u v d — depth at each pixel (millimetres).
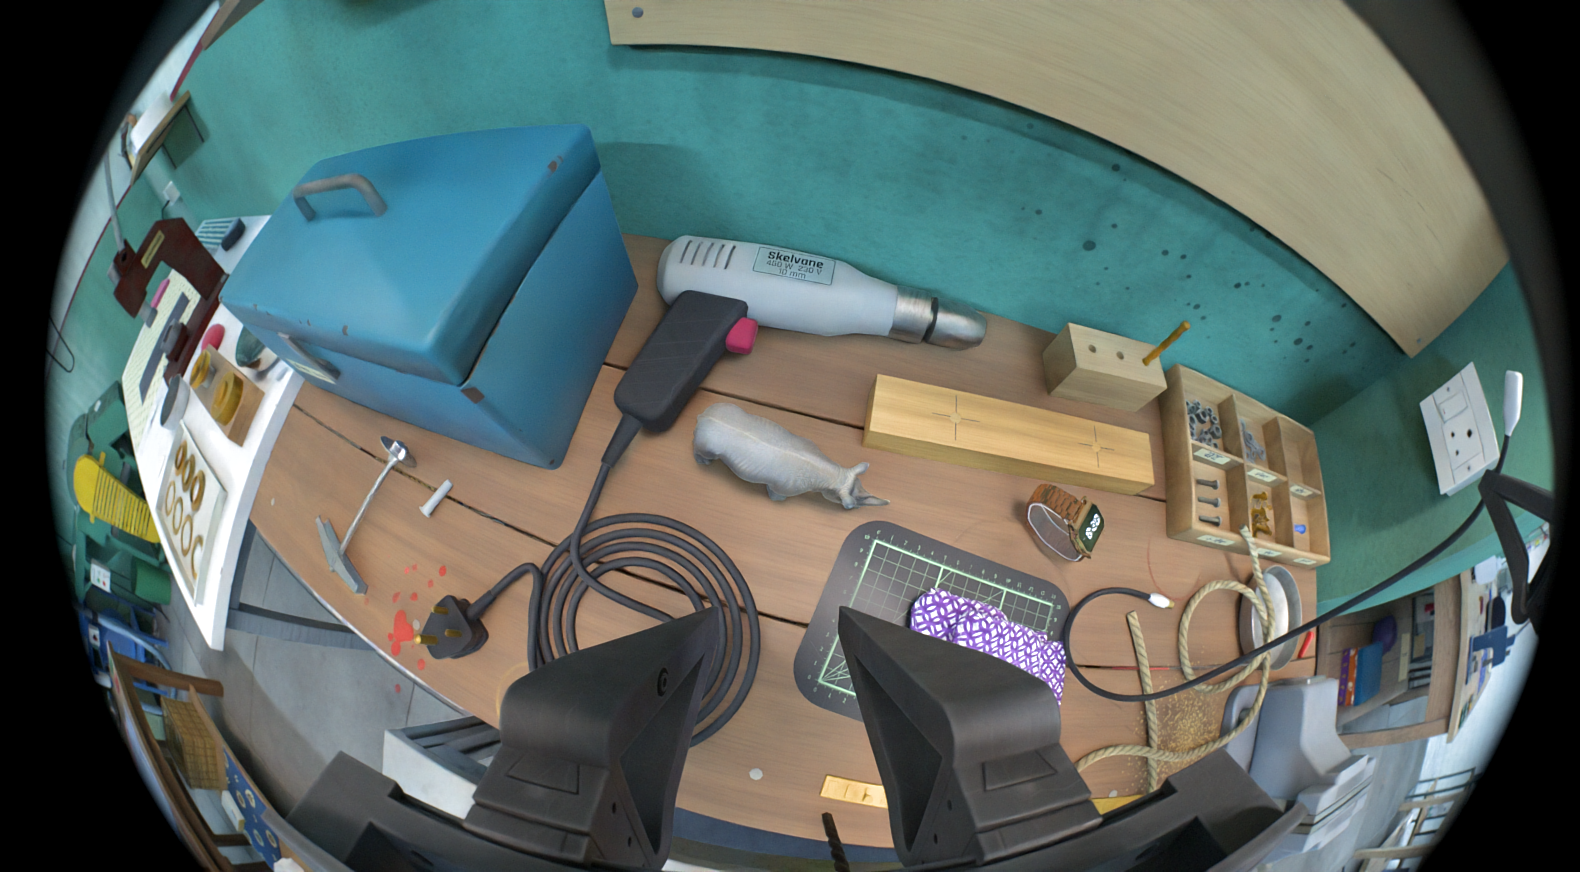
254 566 822
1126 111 198
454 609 234
